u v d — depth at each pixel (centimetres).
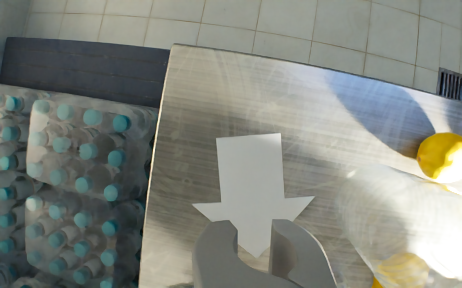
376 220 33.6
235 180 34.4
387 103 32.8
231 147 34.2
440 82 114.4
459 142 27.9
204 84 34.1
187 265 35.5
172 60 34.2
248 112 34.0
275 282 14.8
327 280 14.8
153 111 68.3
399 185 33.2
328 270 15.6
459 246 33.0
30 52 104.7
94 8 115.6
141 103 102.5
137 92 102.4
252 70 33.7
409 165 33.0
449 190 32.8
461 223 32.9
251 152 34.1
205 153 34.5
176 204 35.1
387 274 29.9
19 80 105.6
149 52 101.4
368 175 33.4
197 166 34.7
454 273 33.2
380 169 33.3
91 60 103.0
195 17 113.0
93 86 103.4
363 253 33.9
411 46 107.9
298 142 33.8
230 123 34.2
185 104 34.4
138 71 102.0
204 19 112.9
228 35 112.6
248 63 33.7
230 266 16.0
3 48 108.9
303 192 34.0
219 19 112.5
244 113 34.0
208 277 15.1
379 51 109.0
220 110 34.2
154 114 67.0
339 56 110.2
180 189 35.0
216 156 34.5
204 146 34.5
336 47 110.1
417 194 33.1
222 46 113.0
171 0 113.3
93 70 103.1
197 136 34.5
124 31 115.2
